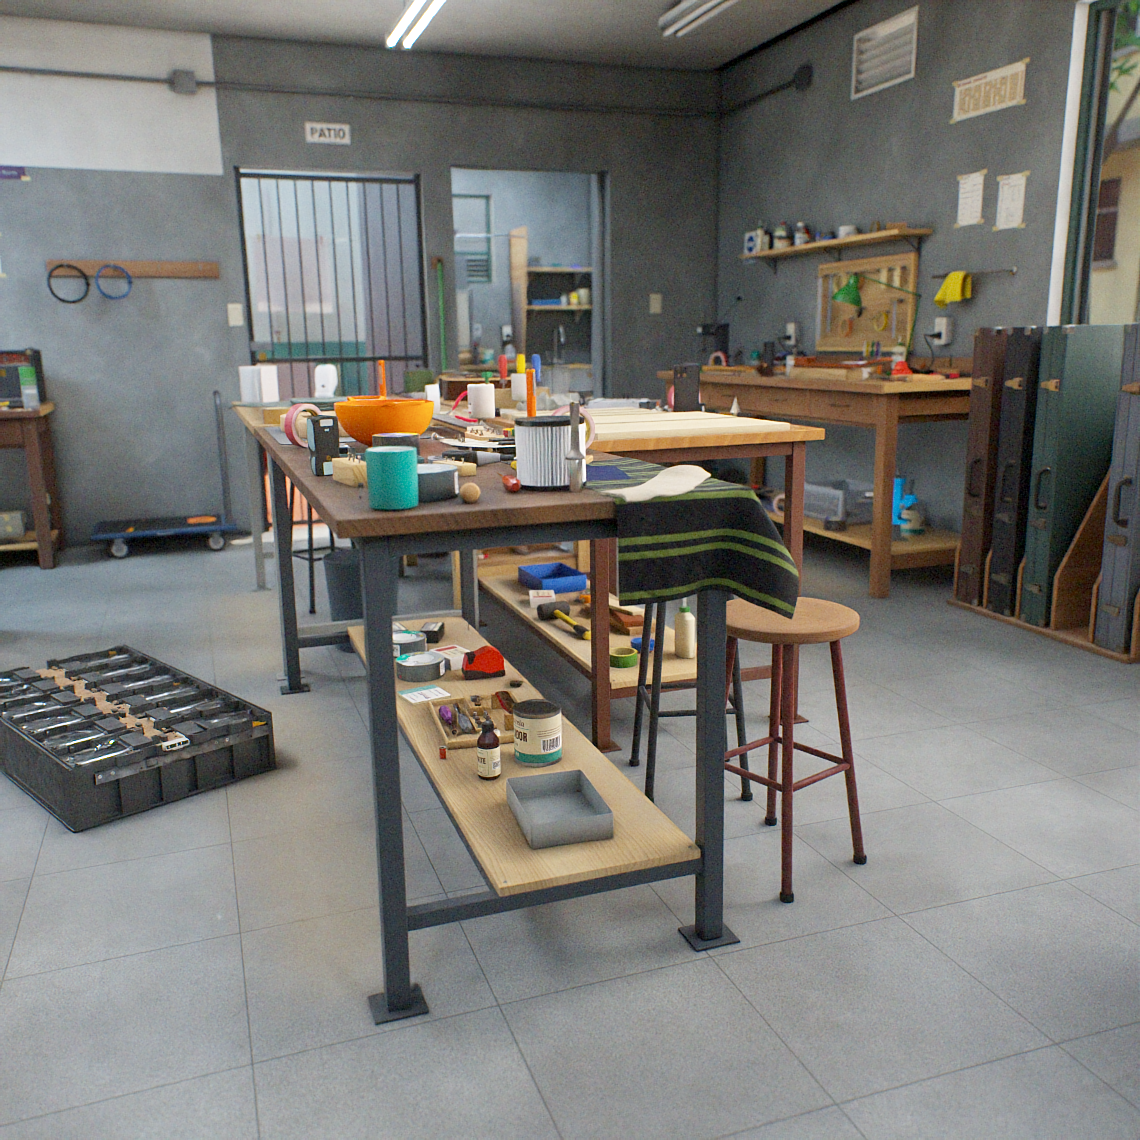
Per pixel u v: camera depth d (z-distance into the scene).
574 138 6.510
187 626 4.289
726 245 6.842
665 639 3.306
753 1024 1.763
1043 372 3.861
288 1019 1.800
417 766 2.839
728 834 2.424
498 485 1.924
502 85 6.310
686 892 2.176
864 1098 1.595
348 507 1.699
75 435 5.906
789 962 1.933
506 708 2.575
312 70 5.955
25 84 5.528
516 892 1.847
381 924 1.795
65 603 4.710
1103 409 3.862
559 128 6.468
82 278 5.774
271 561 5.528
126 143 5.723
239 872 2.296
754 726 3.085
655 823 2.063
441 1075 1.656
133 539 6.107
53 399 5.838
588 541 4.474
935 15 4.873
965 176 4.766
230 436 6.174
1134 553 3.575
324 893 2.200
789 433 2.897
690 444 2.804
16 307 5.699
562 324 9.104
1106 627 3.694
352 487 1.930
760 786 2.677
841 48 5.544
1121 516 3.596
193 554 5.746
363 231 8.337
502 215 8.759
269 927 2.079
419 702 2.761
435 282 6.395
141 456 6.037
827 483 5.441
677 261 6.882
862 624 4.140
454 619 3.587
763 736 3.007
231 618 4.400
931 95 4.935
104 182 5.724
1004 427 4.064
